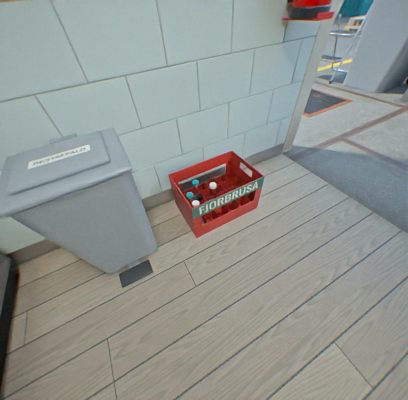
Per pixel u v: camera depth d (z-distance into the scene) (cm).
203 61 77.0
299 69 102.8
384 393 58.5
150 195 110.1
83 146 57.9
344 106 194.3
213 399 60.2
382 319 71.1
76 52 58.0
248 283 83.3
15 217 47.5
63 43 55.5
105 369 67.0
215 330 72.5
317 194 115.6
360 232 96.2
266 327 72.0
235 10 70.9
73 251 65.6
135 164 92.4
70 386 64.7
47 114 64.5
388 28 181.1
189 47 71.5
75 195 50.6
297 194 116.8
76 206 53.1
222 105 94.4
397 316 71.4
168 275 88.2
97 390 63.5
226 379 63.1
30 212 47.8
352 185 118.8
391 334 68.0
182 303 79.7
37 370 68.2
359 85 220.3
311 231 98.6
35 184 47.7
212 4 66.4
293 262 88.2
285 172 131.4
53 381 65.8
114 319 77.5
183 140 96.7
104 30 57.8
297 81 107.7
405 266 83.5
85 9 53.3
